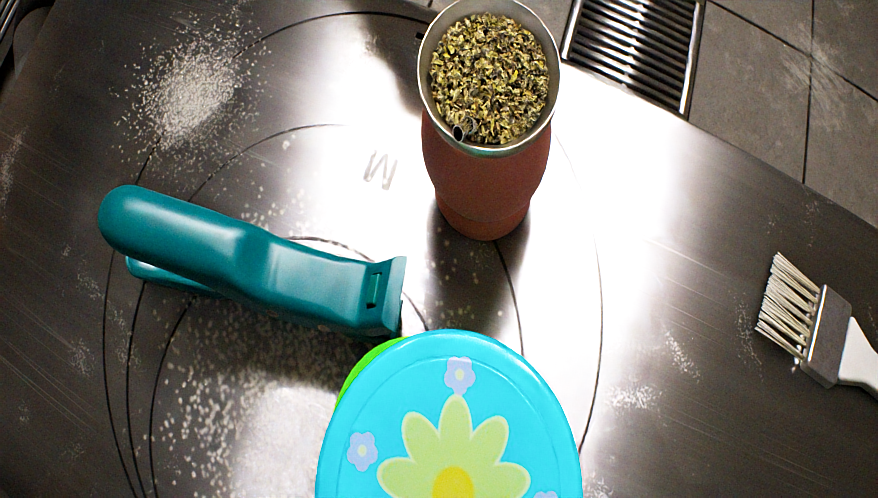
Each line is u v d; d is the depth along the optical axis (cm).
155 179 48.6
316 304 40.8
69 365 44.8
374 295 39.7
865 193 133.0
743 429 42.0
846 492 40.2
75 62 52.3
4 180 49.4
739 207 46.4
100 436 43.3
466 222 45.2
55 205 48.5
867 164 135.0
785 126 138.0
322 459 34.9
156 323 45.5
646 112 48.7
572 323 44.6
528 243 46.2
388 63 50.5
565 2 147.8
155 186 48.5
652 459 41.9
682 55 143.5
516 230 46.5
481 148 35.8
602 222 46.4
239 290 40.2
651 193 46.9
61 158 49.6
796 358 43.1
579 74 49.8
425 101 36.7
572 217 46.6
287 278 41.1
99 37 52.8
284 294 40.8
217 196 48.0
